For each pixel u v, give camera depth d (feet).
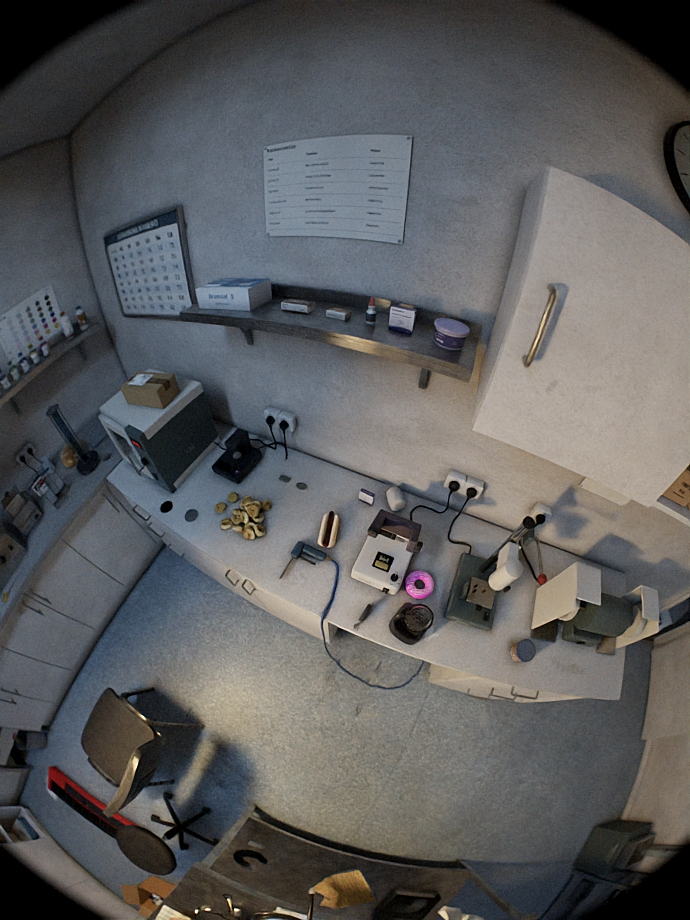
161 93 0.935
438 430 3.178
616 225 0.613
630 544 2.768
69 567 3.622
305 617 3.704
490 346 1.982
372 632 2.856
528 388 1.441
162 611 5.330
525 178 1.142
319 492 4.044
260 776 3.298
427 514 3.860
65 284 3.163
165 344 4.146
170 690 4.215
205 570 5.287
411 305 2.302
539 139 0.837
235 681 4.582
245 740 3.787
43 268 2.544
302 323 2.231
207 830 2.160
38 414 3.669
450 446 3.253
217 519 3.685
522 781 2.888
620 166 0.620
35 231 1.949
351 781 3.350
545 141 0.825
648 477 1.299
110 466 4.180
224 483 4.076
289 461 4.390
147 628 5.009
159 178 1.954
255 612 5.589
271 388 3.858
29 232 1.846
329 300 2.582
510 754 3.414
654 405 1.033
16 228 1.546
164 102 1.061
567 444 1.528
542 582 1.988
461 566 3.234
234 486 4.050
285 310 2.424
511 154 1.044
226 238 2.447
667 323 0.735
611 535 2.869
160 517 3.633
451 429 3.089
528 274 1.033
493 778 3.100
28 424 3.492
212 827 2.246
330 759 3.667
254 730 3.954
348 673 4.842
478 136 1.038
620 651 2.323
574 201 0.658
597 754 2.749
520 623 2.836
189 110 1.209
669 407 0.972
